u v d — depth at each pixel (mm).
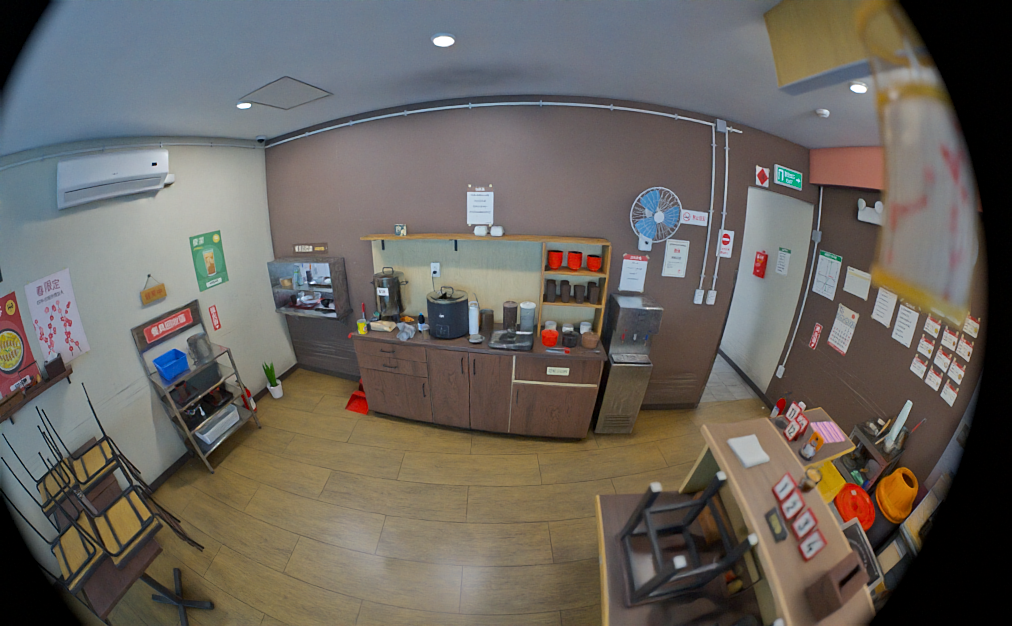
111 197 961
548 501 1711
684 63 1011
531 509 1660
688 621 407
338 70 1301
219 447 1853
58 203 488
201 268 1931
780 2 284
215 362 2063
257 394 2592
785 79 447
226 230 2176
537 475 1947
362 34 970
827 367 1349
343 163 2366
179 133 1404
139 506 539
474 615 963
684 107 1626
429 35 1060
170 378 1384
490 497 1776
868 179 744
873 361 804
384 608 962
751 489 564
